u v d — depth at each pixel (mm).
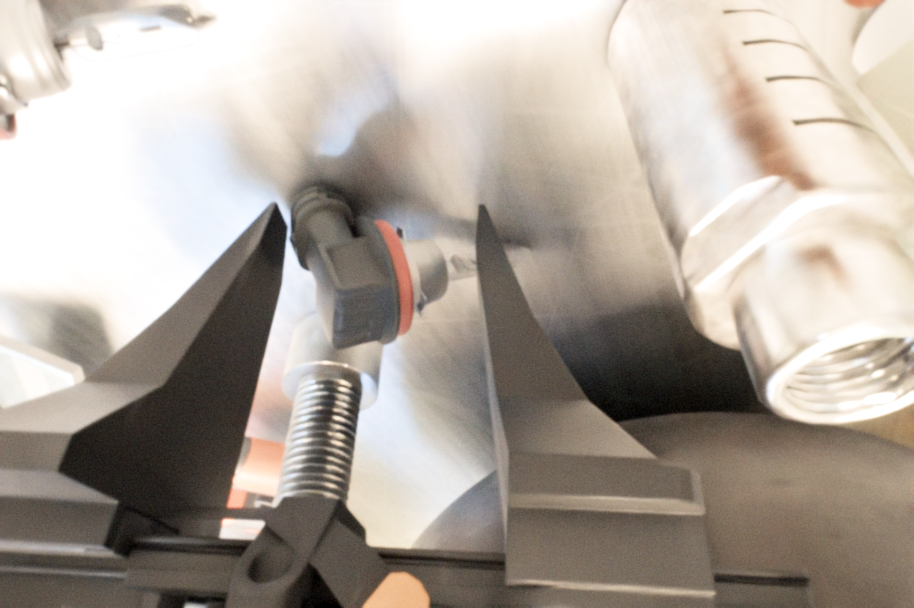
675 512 89
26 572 110
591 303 188
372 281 134
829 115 76
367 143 144
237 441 146
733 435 168
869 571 129
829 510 141
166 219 162
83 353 208
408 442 256
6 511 105
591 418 101
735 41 91
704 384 222
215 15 121
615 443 92
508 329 120
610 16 121
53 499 106
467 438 253
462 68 130
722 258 76
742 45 89
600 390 225
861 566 130
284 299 187
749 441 164
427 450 261
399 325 140
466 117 139
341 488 162
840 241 69
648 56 103
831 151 71
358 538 98
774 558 132
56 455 92
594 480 86
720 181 77
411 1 119
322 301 145
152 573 95
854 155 71
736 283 77
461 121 139
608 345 204
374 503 304
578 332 199
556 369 113
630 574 85
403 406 234
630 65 109
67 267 176
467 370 215
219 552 109
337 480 163
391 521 321
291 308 190
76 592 109
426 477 281
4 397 196
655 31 104
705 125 84
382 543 346
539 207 159
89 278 180
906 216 70
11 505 105
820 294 66
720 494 147
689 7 101
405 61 129
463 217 161
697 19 98
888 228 71
